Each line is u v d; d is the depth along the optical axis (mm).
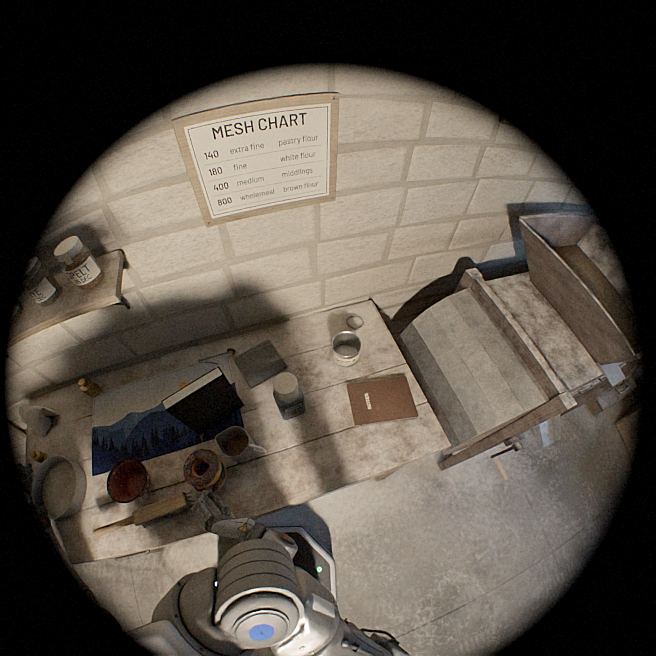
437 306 1026
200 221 651
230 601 276
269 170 581
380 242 897
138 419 883
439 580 1380
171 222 624
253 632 273
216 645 264
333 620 333
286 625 284
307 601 318
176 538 727
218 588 306
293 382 736
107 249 616
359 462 830
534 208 945
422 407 912
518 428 955
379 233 866
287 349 1012
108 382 946
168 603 290
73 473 792
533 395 818
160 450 838
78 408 898
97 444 841
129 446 841
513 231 1033
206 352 1003
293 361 989
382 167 674
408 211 821
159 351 992
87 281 536
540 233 861
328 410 905
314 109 495
